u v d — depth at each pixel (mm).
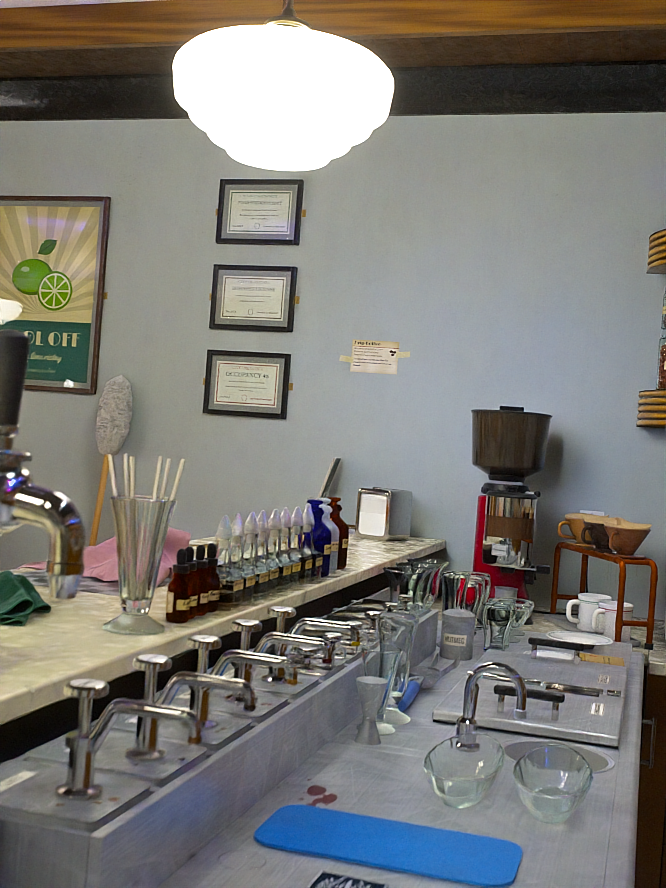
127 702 951
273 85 2094
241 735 1228
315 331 3440
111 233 3652
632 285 3168
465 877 1063
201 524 3537
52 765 1039
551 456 3223
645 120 3168
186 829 1056
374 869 1078
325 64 2084
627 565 3155
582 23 2811
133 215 3630
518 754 1598
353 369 3401
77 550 816
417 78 3243
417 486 3336
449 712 1667
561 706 1760
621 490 3164
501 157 3285
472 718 1532
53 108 3682
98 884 887
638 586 3145
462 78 3209
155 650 1377
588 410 3196
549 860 1137
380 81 2185
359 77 2131
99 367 3654
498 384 3273
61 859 897
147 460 3596
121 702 951
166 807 1006
